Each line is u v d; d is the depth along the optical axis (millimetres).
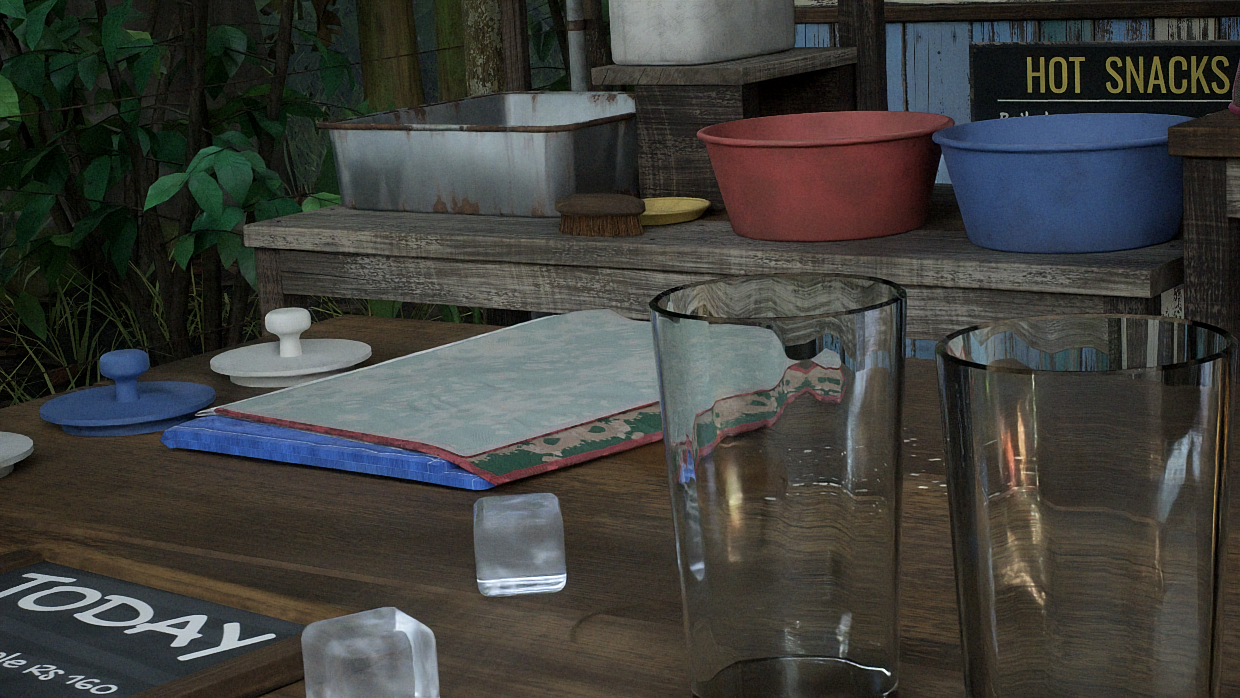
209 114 5636
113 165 4655
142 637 702
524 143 3012
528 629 711
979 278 2509
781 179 2674
